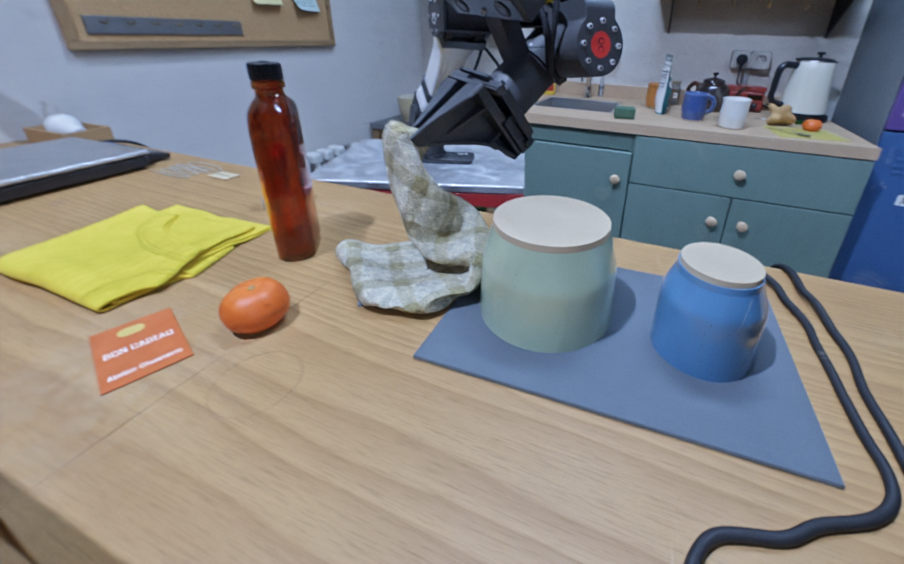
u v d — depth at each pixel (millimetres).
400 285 387
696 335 298
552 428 269
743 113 1264
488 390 296
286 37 1383
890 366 332
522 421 274
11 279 402
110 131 857
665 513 223
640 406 283
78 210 551
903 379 319
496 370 309
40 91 871
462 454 251
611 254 334
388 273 414
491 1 350
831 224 1232
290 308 376
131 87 1018
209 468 238
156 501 221
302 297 391
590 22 359
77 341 328
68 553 198
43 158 640
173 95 1107
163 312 362
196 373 302
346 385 296
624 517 221
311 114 1552
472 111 396
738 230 1309
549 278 306
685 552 207
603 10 362
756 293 286
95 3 919
